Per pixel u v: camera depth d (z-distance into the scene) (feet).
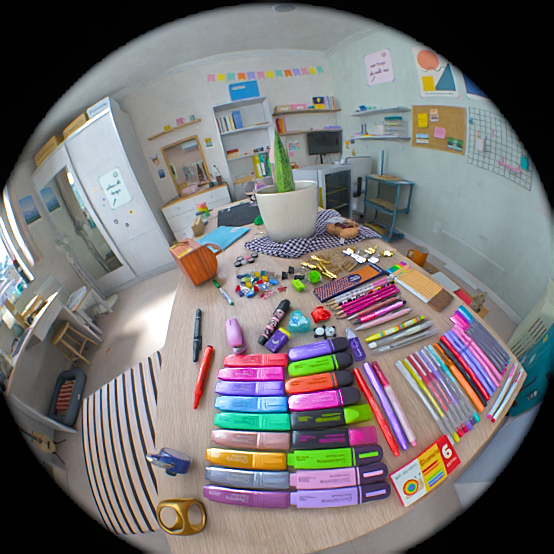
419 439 0.497
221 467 0.559
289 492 0.471
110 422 1.554
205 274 1.607
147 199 5.449
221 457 0.586
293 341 1.021
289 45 3.320
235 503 0.433
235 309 1.309
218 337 1.141
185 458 0.562
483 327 0.711
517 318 2.224
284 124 5.784
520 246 1.867
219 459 0.579
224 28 1.766
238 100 4.620
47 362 3.083
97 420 1.521
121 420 1.555
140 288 6.895
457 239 3.799
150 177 5.923
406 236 5.882
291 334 1.060
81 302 4.423
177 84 3.916
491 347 0.612
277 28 2.121
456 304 0.919
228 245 2.169
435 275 2.347
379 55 2.325
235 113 5.021
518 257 1.999
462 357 0.663
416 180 4.441
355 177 5.875
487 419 0.394
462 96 1.321
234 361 0.945
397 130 4.043
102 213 4.979
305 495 0.436
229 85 4.241
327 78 4.904
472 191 2.765
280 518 0.393
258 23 1.755
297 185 1.920
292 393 0.773
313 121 6.349
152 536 0.916
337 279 1.293
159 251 6.839
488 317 2.791
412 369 0.736
